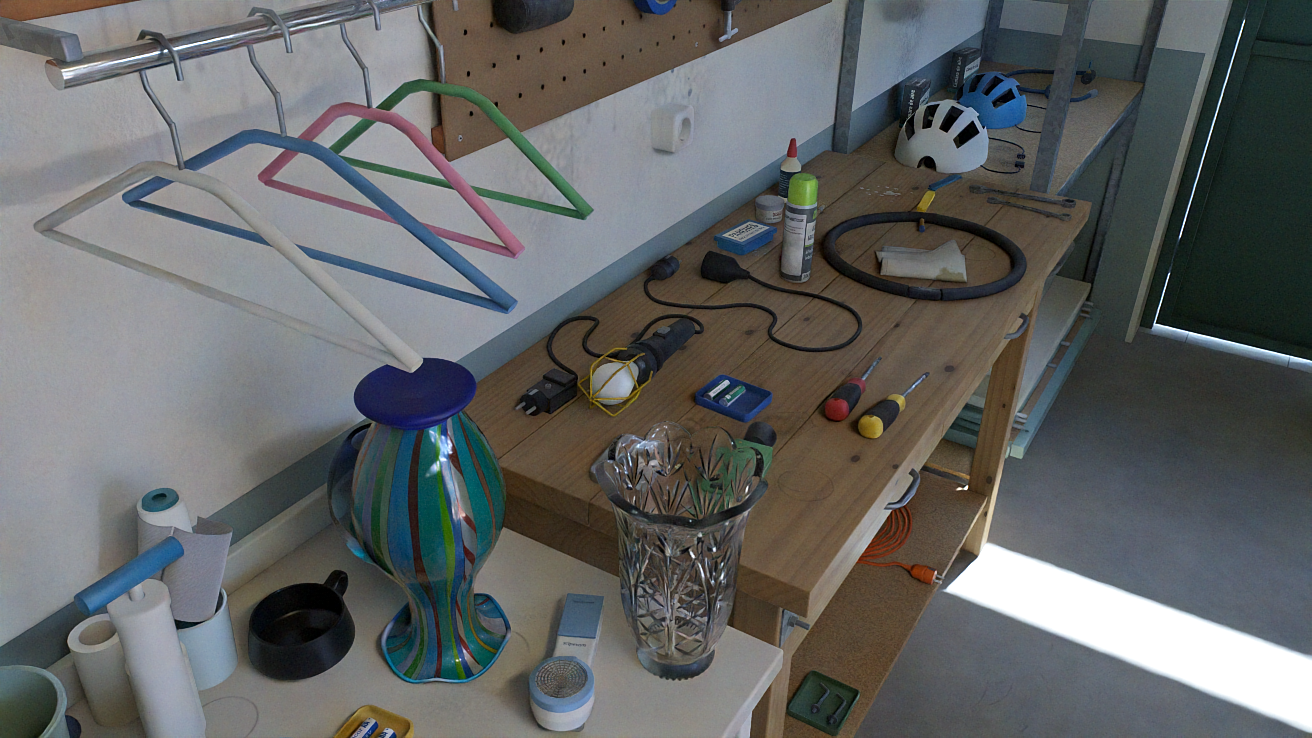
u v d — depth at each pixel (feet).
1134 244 11.224
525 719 3.522
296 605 3.861
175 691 2.964
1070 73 7.084
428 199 4.439
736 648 3.813
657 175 6.035
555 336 5.472
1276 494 9.327
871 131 8.928
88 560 3.519
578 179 5.358
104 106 3.133
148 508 3.303
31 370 3.167
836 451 4.608
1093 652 7.651
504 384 5.052
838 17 7.644
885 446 4.647
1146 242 11.152
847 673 6.645
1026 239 6.656
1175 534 8.824
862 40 8.173
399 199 4.291
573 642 3.709
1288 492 9.356
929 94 10.030
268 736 3.452
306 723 3.499
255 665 3.626
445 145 4.318
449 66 4.203
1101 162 11.054
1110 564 8.482
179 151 2.404
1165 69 10.386
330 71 3.810
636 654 3.780
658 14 5.162
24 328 3.114
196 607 3.415
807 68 7.425
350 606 3.971
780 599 3.928
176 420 3.660
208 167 3.488
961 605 8.043
